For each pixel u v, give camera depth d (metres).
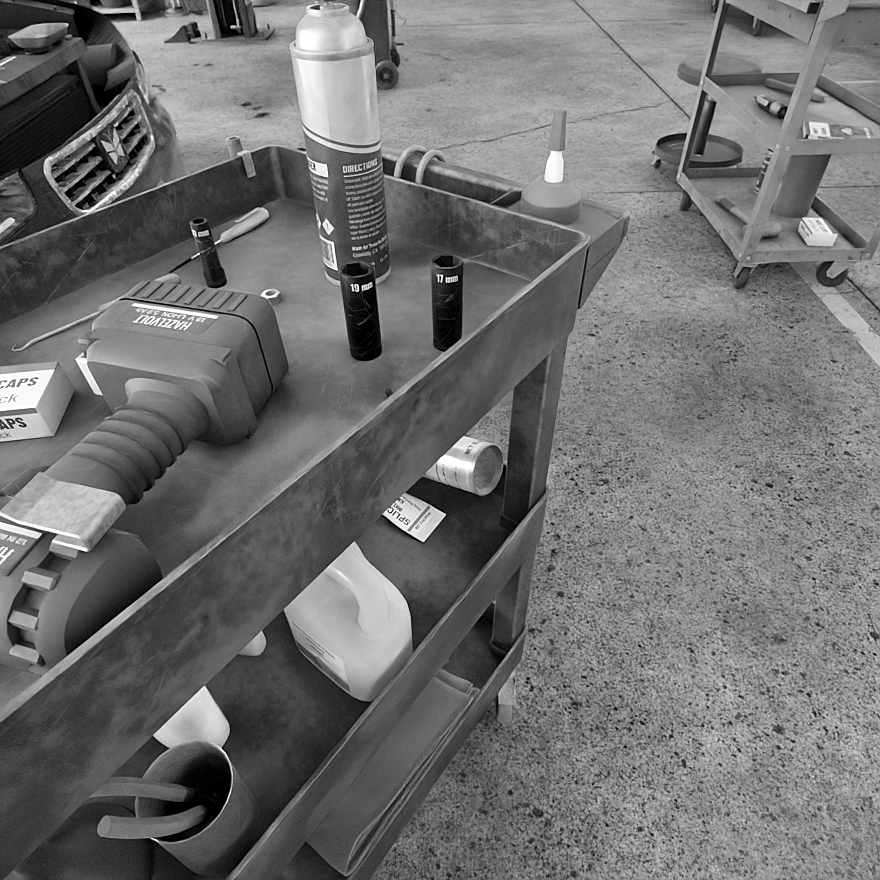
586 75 4.207
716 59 2.662
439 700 0.934
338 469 0.375
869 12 1.606
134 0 5.725
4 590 0.285
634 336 1.981
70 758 0.292
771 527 1.423
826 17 1.571
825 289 2.164
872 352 1.896
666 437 1.643
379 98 3.909
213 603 0.331
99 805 0.562
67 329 0.568
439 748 0.934
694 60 2.652
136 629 0.293
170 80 4.309
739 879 0.943
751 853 0.967
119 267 0.644
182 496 0.418
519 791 1.036
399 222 0.680
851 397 1.746
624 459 1.588
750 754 1.071
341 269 0.480
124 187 1.535
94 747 0.303
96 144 1.467
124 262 0.647
